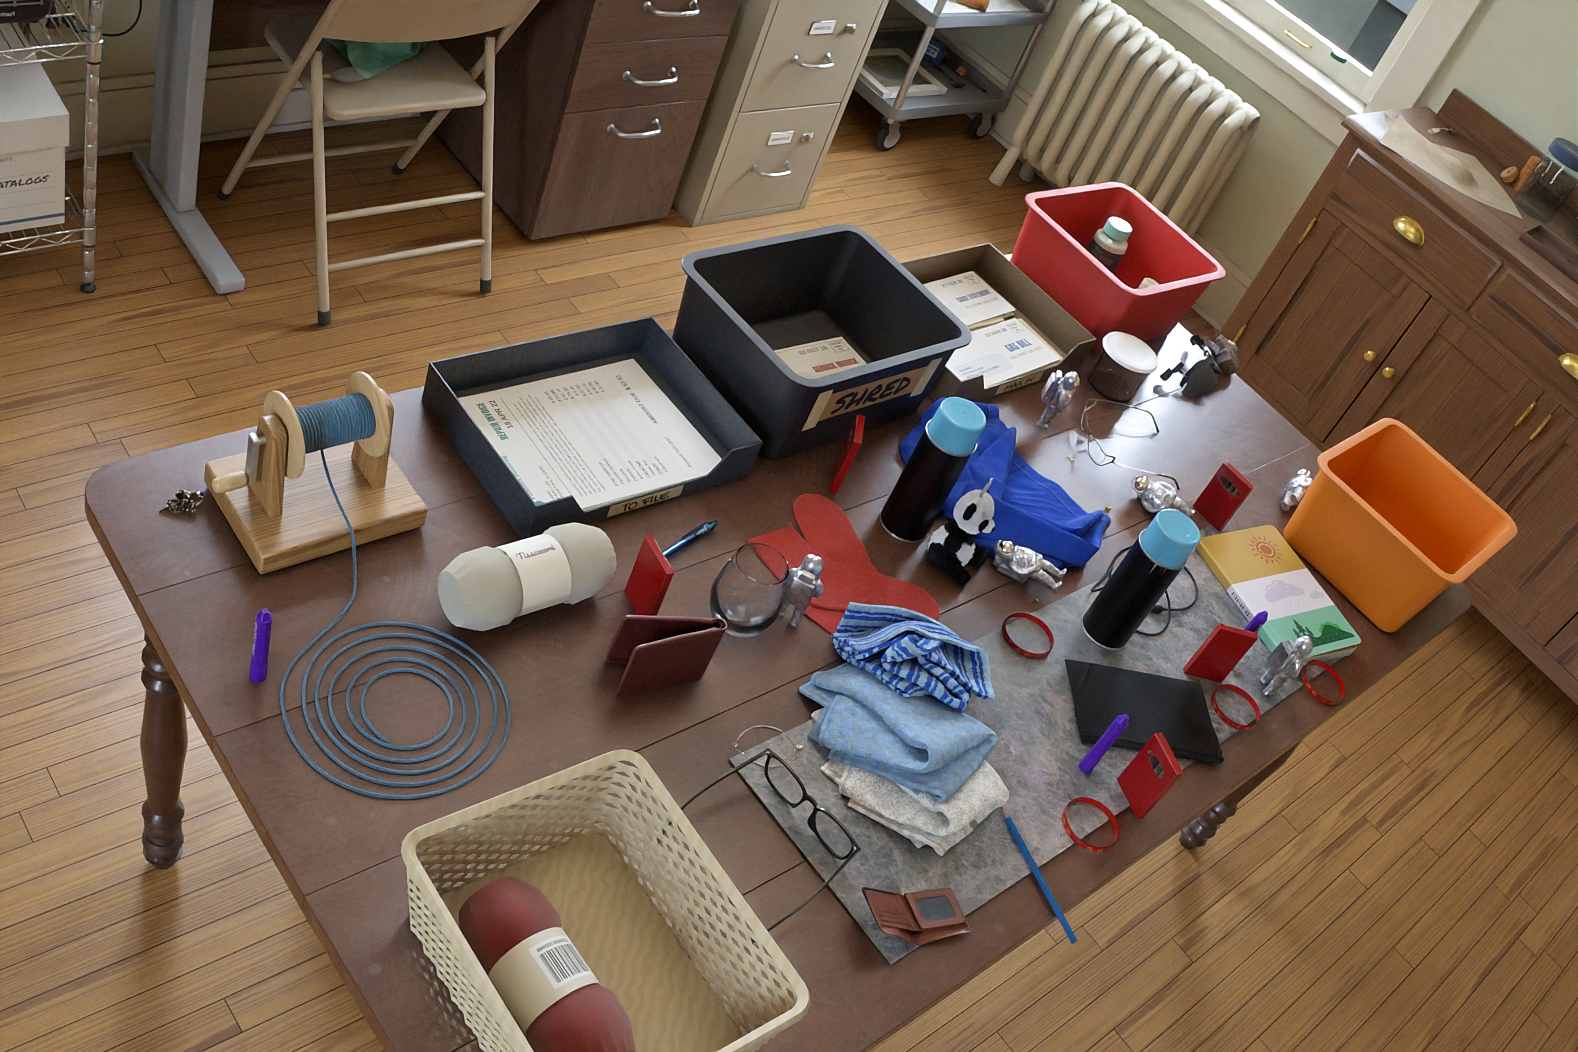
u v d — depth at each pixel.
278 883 2.033
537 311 3.176
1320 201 3.333
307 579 1.487
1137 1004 2.373
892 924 1.384
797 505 1.819
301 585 1.479
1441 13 3.418
